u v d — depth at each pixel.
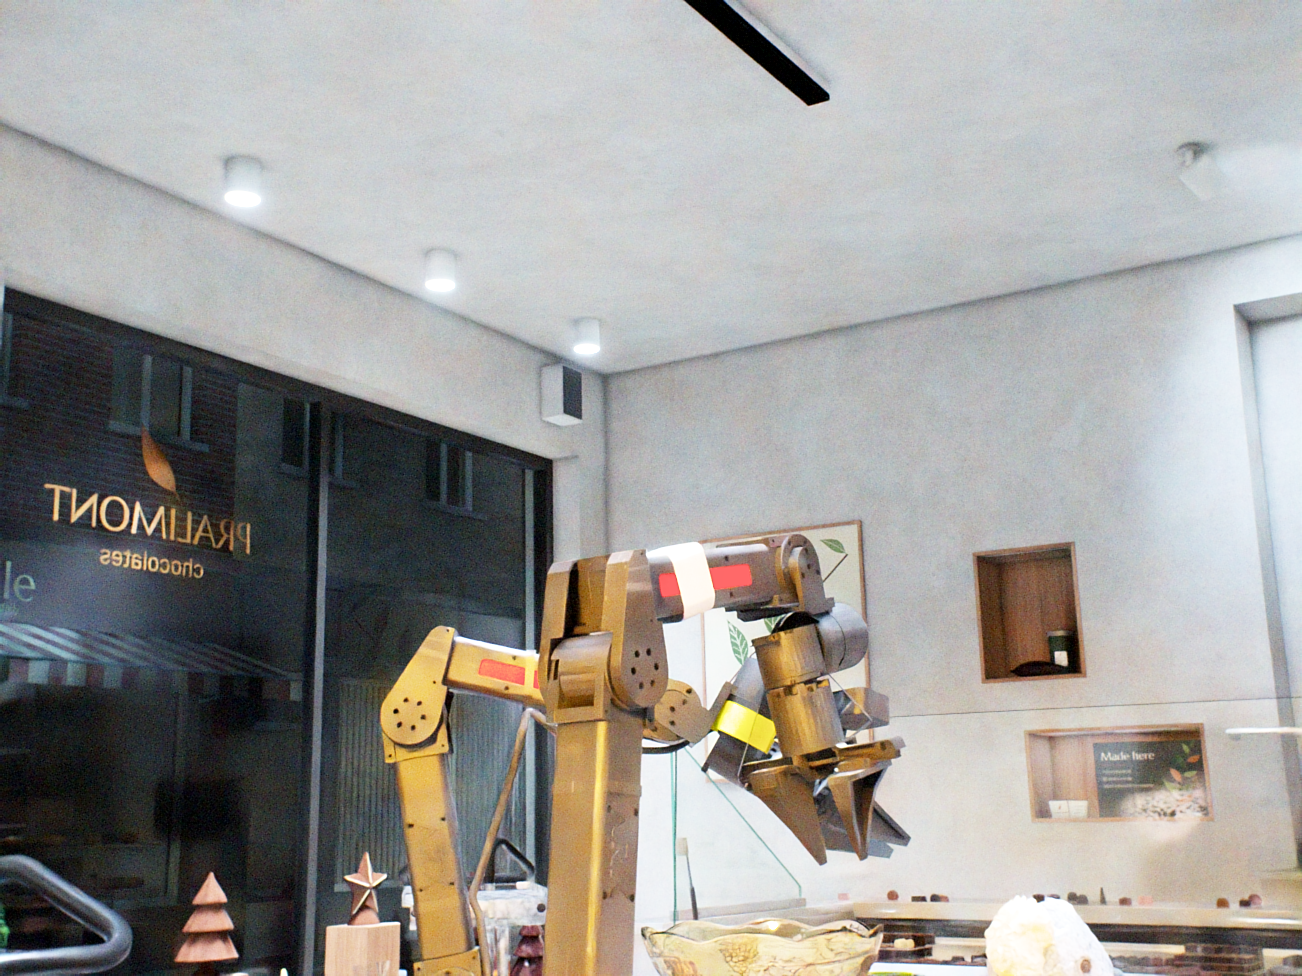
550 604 1.222
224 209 5.035
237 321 5.076
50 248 4.508
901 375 6.172
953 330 6.089
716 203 5.056
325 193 4.921
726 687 1.556
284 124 4.450
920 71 4.221
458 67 4.137
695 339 6.447
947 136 4.618
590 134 4.540
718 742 1.540
